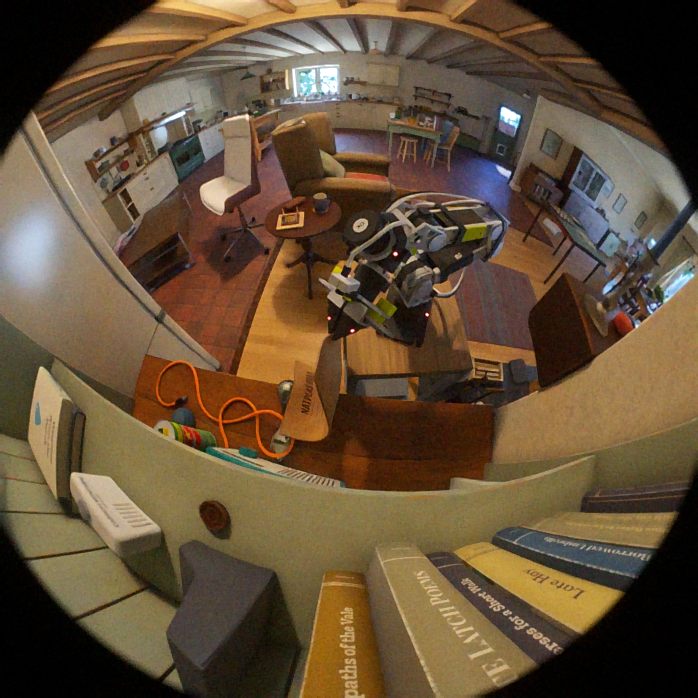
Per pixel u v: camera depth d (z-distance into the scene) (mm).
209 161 3561
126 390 619
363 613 62
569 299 258
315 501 156
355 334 616
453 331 614
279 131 966
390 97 3119
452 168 2926
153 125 1630
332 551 134
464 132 3657
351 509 152
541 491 133
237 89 2962
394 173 2612
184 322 1608
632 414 85
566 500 116
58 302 271
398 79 2557
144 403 537
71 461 119
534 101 1377
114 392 444
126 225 2347
